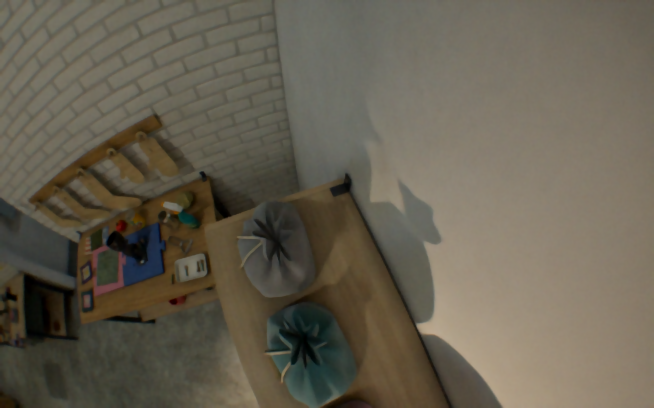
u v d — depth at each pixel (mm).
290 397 352
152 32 468
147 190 1045
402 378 370
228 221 508
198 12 494
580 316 92
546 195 115
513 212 149
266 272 341
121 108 620
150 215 1061
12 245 759
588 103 65
